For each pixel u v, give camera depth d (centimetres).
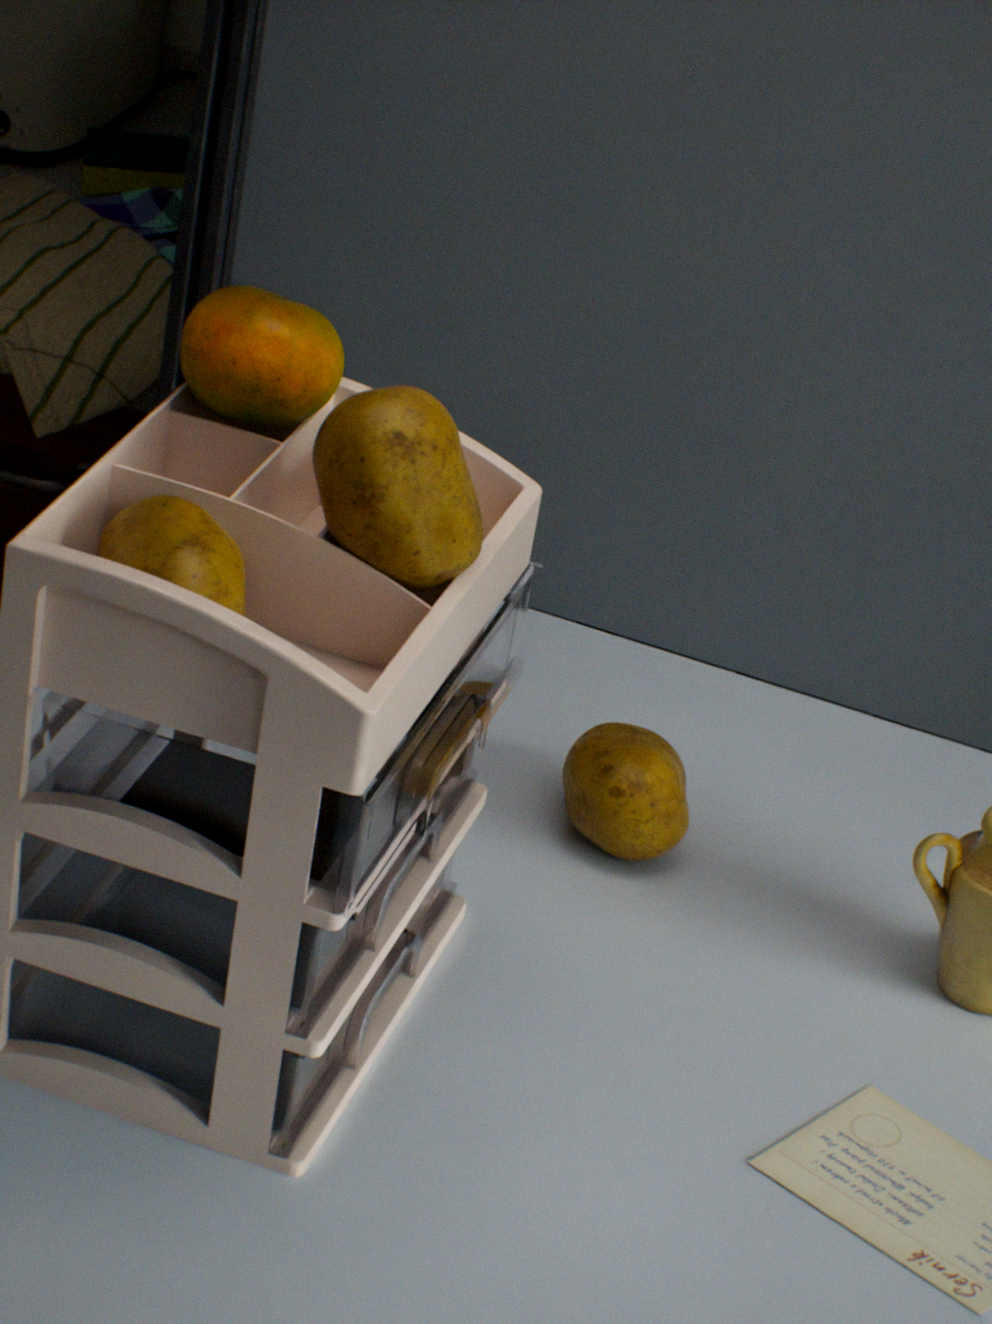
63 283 219.1
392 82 184.2
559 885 169.1
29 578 132.8
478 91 182.5
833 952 167.5
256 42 185.0
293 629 142.8
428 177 186.2
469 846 171.2
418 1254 139.9
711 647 193.6
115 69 250.6
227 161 187.0
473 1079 152.4
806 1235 145.5
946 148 174.0
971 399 180.2
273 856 135.4
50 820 138.4
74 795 138.7
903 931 170.4
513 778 178.3
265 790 133.9
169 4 270.2
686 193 180.8
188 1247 137.7
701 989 162.4
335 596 141.3
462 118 183.7
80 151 250.5
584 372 188.3
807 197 178.3
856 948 168.2
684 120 178.8
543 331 188.0
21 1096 145.3
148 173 241.8
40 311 217.4
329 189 188.8
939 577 186.0
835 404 183.4
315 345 146.0
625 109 179.8
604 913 167.4
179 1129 144.3
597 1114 151.5
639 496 190.7
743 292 182.3
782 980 164.4
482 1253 140.7
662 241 182.7
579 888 169.2
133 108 257.7
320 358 146.2
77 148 248.0
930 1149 152.8
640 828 168.8
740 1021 160.4
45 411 216.5
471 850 170.8
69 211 227.3
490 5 179.8
